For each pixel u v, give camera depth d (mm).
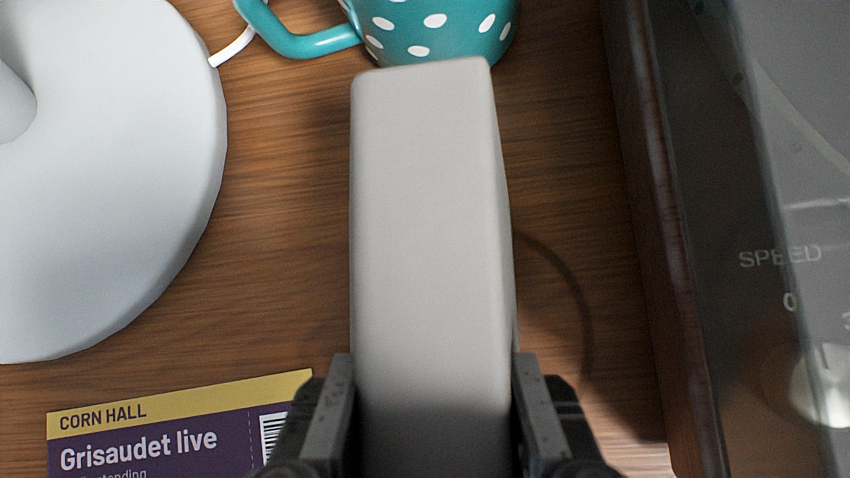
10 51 265
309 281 251
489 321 102
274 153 267
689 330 160
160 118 258
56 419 262
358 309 109
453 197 108
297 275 253
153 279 255
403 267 107
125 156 252
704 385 156
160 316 263
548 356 224
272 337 250
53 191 248
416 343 104
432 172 110
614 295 223
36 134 250
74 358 268
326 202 256
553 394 110
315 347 245
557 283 228
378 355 105
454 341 103
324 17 275
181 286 264
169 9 280
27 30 271
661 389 193
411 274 107
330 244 252
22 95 242
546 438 91
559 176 236
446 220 107
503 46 242
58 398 266
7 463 265
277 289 253
